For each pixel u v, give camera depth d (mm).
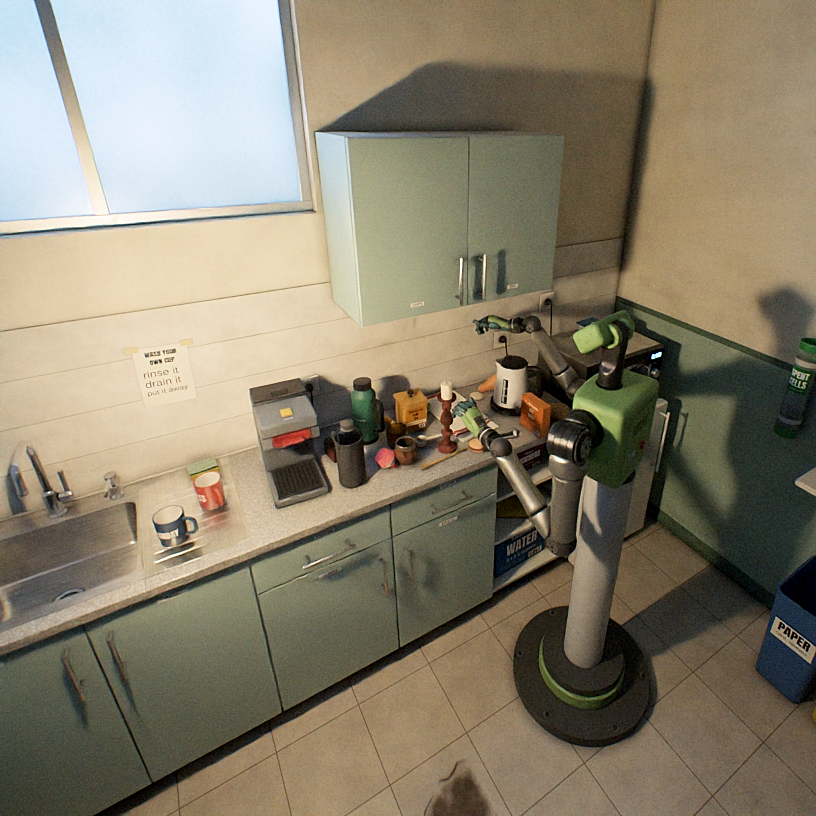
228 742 1820
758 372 2162
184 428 1769
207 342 1708
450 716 1912
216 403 1797
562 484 1433
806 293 1936
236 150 1620
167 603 1423
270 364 1852
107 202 1492
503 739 1846
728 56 2002
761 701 1982
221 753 1789
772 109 1905
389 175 1531
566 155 2244
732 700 1983
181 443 1781
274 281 1762
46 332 1463
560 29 2009
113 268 1501
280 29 1556
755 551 2352
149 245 1528
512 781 1730
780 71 1856
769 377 2126
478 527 2039
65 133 1390
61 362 1508
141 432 1698
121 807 1646
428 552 1932
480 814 1647
